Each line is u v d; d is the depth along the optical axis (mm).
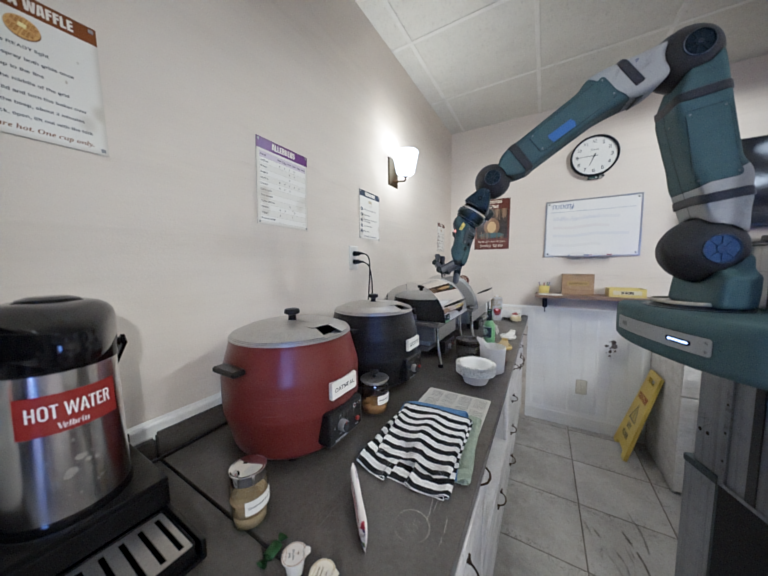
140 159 618
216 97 754
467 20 1371
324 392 602
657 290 1937
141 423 636
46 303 373
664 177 1875
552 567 1216
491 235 2472
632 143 1945
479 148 2470
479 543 790
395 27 1407
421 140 1975
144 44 617
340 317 967
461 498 526
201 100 721
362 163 1357
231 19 781
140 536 440
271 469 606
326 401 607
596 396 2163
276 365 570
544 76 1787
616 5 1298
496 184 582
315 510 504
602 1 1278
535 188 2271
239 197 820
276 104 919
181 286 697
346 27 1216
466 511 499
